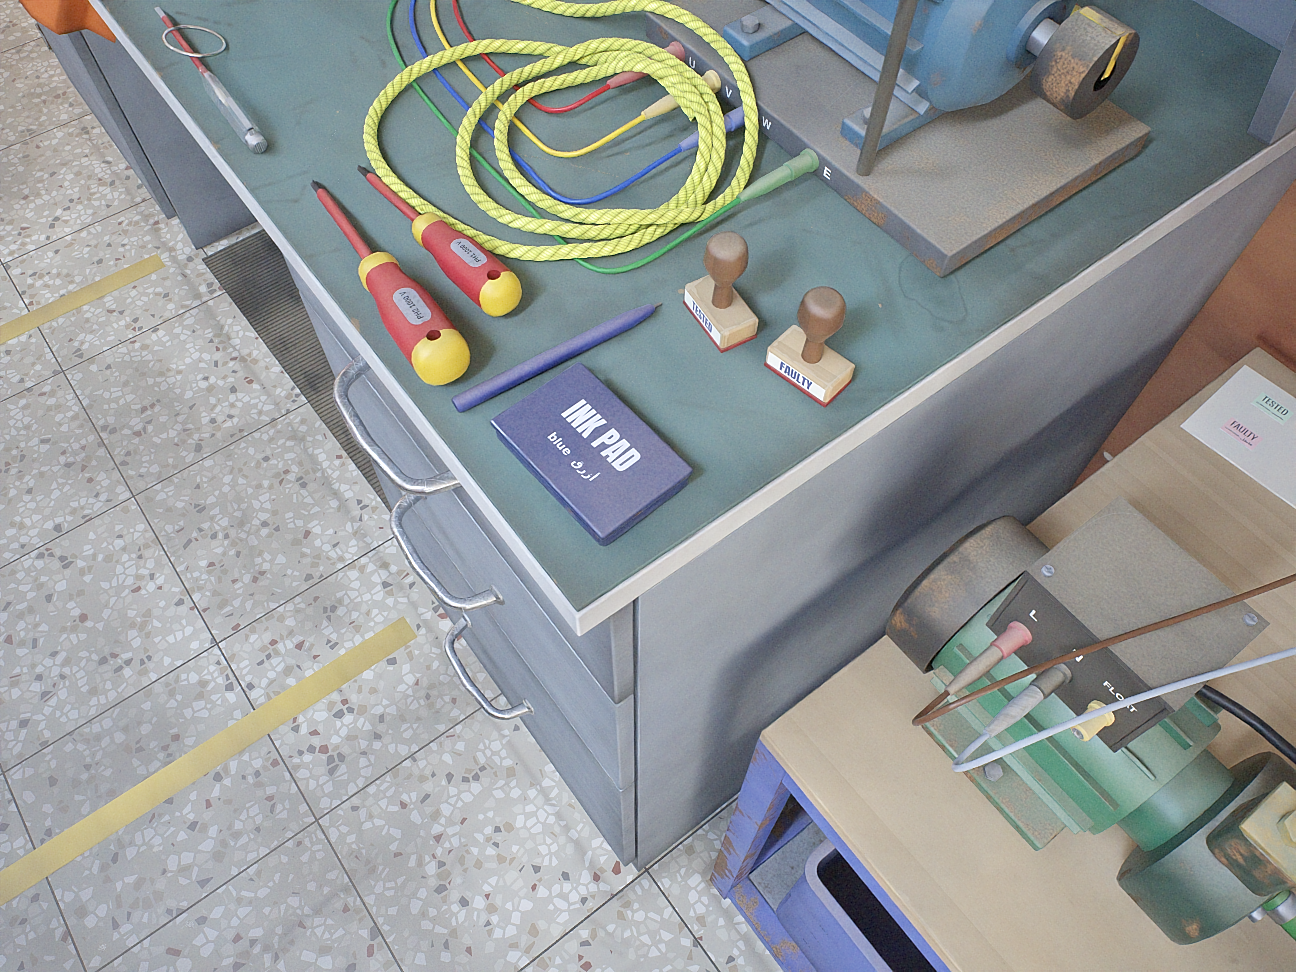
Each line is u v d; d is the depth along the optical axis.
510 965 1.174
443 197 0.651
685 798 1.064
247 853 1.240
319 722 1.327
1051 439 0.920
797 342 0.566
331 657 1.375
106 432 1.571
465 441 0.551
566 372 0.556
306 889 1.218
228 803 1.272
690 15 0.693
